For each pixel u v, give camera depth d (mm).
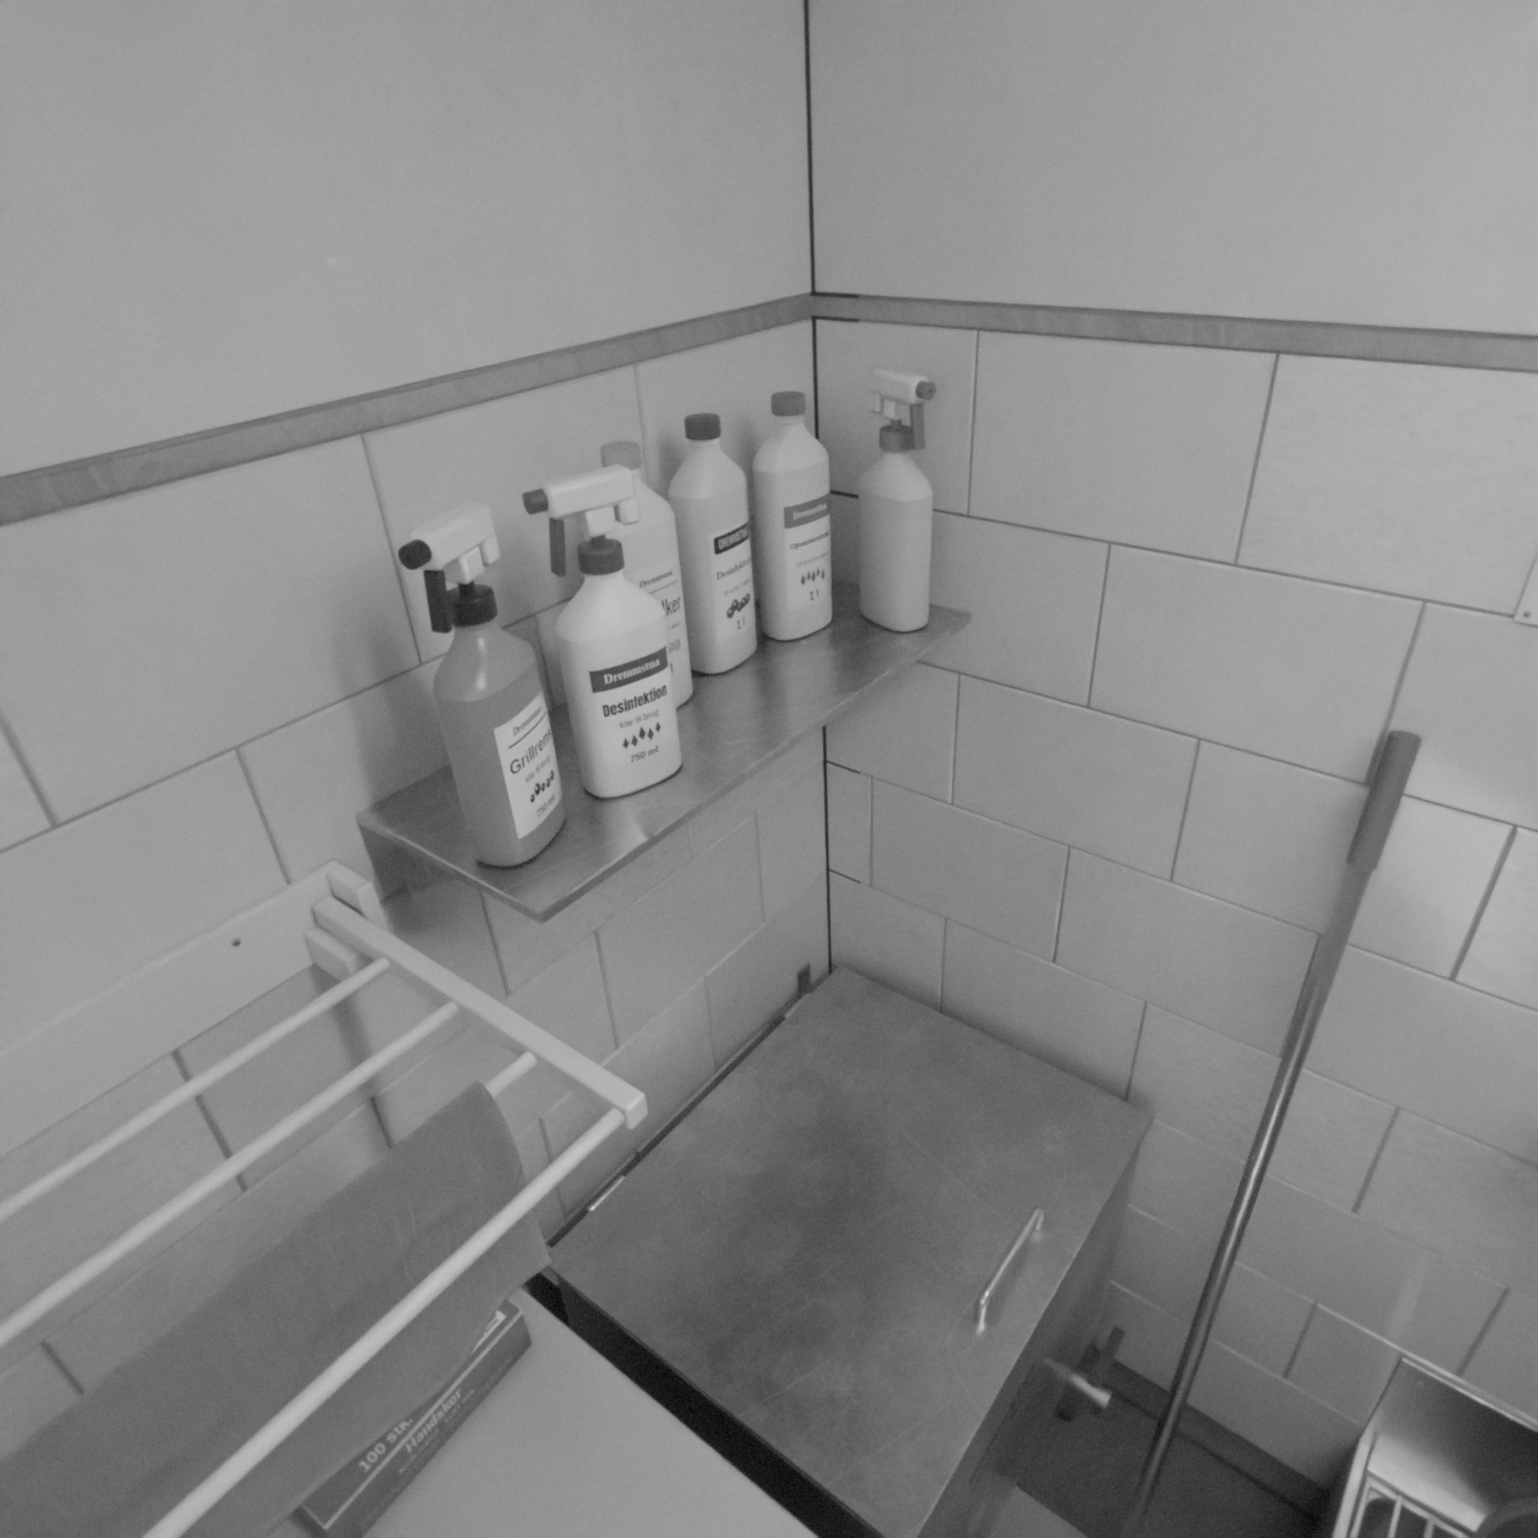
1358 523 943
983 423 1120
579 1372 1029
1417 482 900
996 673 1258
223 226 679
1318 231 861
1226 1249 1248
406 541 857
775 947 1564
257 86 670
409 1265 656
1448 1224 1227
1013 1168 1304
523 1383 1022
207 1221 906
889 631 1169
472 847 824
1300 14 804
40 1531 506
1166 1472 1695
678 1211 1271
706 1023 1471
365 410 794
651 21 893
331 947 860
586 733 863
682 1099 1482
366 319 773
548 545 978
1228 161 876
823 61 1045
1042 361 1050
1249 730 1096
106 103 611
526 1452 968
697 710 1029
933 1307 1156
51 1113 754
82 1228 813
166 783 761
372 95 728
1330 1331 1422
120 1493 533
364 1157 1027
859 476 1248
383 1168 644
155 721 740
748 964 1515
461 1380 971
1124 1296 1659
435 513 871
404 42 735
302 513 779
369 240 757
